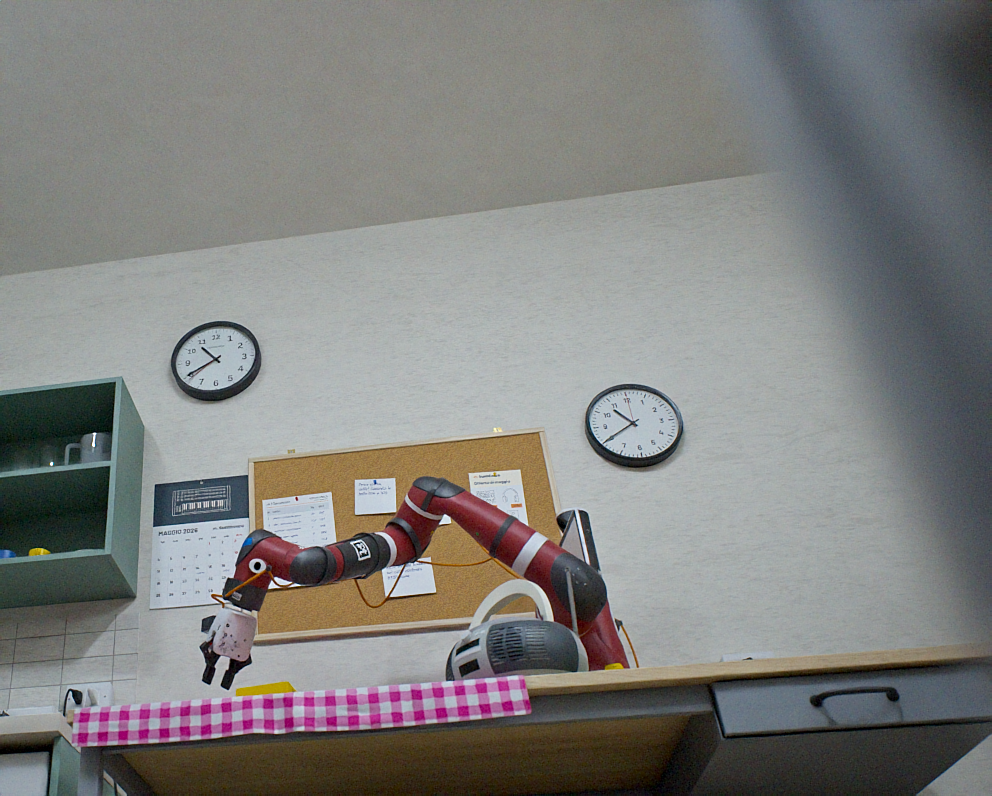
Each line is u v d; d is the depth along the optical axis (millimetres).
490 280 3567
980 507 90
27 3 3056
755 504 2957
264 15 3096
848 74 105
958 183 88
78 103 3347
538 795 2568
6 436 3490
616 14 3104
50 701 2998
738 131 3464
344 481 3220
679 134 3472
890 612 2728
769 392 3144
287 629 2986
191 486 3320
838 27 106
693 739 2120
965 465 93
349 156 3535
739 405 3138
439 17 3107
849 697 1900
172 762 2339
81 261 3936
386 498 3161
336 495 3198
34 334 3802
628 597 2874
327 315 3609
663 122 3431
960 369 97
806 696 1914
